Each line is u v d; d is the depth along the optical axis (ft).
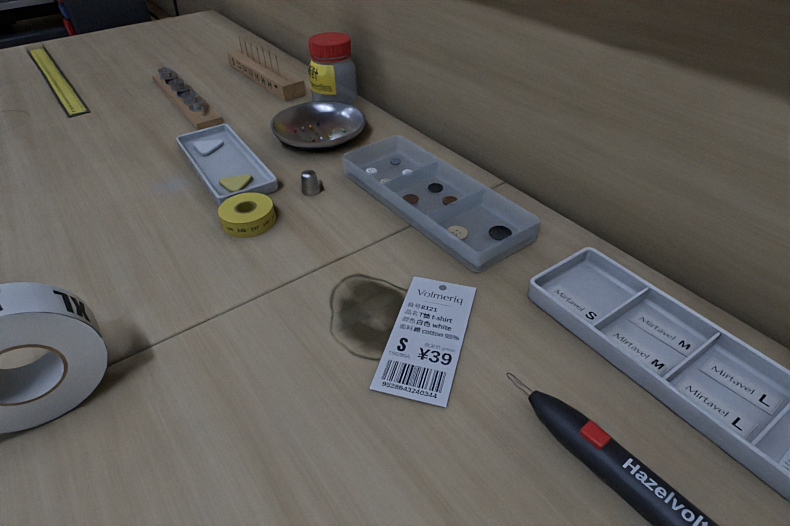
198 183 1.698
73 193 1.664
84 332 0.967
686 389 1.042
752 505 0.881
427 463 0.948
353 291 1.293
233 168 1.743
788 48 0.950
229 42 2.785
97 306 1.271
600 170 1.400
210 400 1.059
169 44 2.776
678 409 1.002
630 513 0.874
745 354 1.078
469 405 1.040
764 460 0.887
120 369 1.123
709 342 1.087
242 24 3.074
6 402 0.948
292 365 1.123
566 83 1.376
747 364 1.082
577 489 0.906
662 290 1.282
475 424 1.007
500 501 0.893
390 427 1.005
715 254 1.228
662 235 1.324
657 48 1.144
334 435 0.994
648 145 1.255
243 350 1.157
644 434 0.985
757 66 1.002
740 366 1.086
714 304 1.283
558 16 1.314
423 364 1.112
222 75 2.422
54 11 4.031
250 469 0.944
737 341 1.082
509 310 1.238
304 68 2.474
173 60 2.587
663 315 1.200
